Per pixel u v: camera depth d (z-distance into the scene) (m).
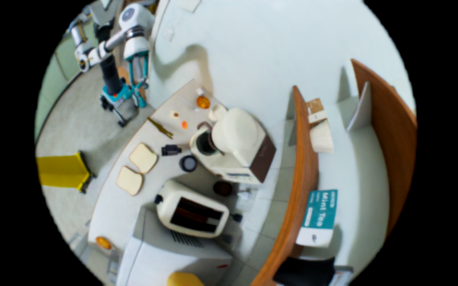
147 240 0.140
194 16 0.304
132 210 0.285
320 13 0.107
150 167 0.389
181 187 0.318
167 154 0.429
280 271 0.066
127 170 0.321
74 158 0.312
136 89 0.225
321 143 0.233
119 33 0.126
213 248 0.271
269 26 0.268
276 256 0.086
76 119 0.442
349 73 0.214
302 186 0.153
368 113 0.146
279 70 0.414
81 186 0.334
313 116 0.302
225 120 0.313
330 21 0.108
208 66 0.546
